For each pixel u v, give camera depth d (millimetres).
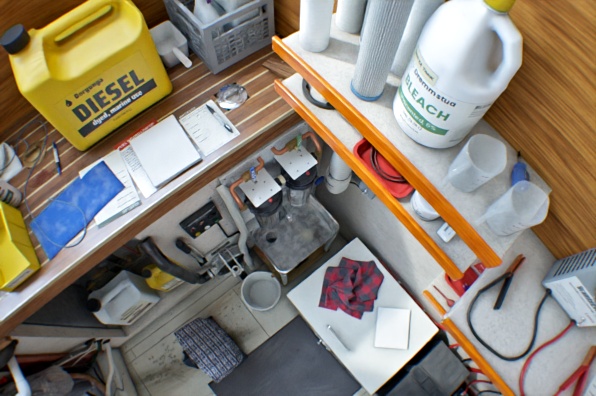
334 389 1594
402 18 451
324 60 673
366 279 1492
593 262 491
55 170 881
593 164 463
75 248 792
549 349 569
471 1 391
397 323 1403
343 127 773
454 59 410
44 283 749
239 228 1334
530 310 605
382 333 1385
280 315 1750
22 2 697
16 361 820
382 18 458
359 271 1468
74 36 713
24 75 621
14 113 921
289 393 1582
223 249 1506
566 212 566
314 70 633
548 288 608
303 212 1612
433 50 431
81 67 701
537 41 437
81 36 717
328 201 1767
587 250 545
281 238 1559
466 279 986
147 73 845
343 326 1410
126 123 948
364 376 1323
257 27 1014
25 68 622
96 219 824
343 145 729
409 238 1241
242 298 1663
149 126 943
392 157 579
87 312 1373
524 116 542
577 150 479
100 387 1409
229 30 930
